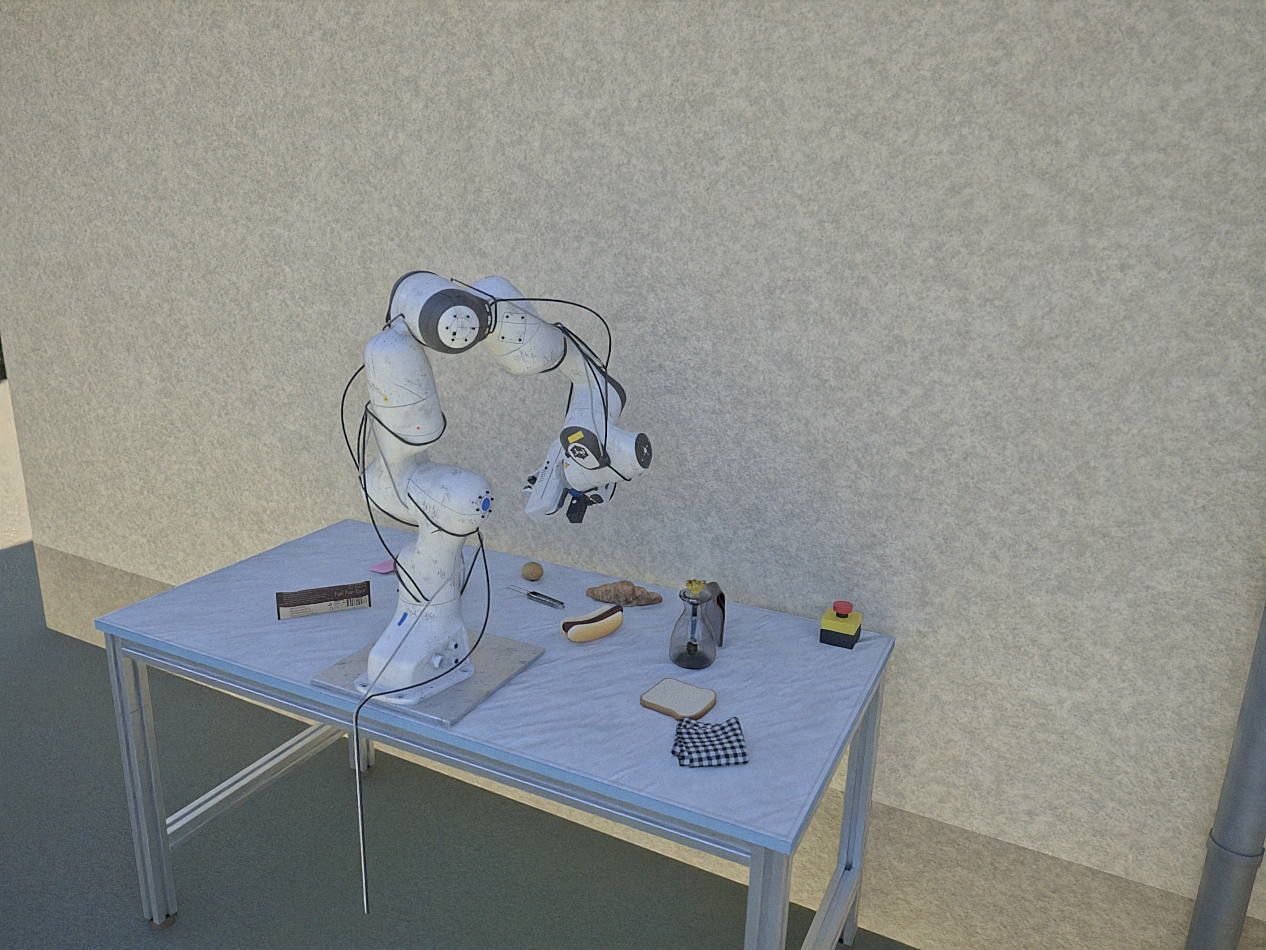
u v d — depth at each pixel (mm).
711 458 2083
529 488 1960
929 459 1861
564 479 1915
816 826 2181
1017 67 1632
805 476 1991
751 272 1940
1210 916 1724
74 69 2747
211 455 2868
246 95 2464
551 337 1643
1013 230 1695
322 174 2408
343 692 1658
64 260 2977
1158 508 1692
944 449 1843
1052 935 1975
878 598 1979
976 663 1914
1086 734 1845
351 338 2493
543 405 2258
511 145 2132
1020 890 1985
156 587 3159
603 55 1979
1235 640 1684
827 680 1761
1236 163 1521
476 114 2155
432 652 1656
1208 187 1545
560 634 1914
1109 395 1686
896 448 1887
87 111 2764
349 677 1695
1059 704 1856
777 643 1903
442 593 1672
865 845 2068
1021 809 1942
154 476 3023
